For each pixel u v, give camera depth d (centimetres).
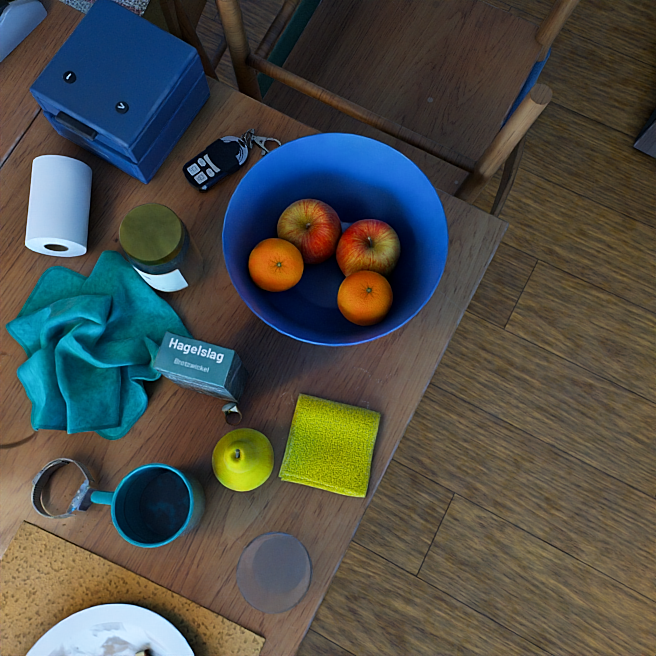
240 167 90.6
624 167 173.4
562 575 151.5
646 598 150.7
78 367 83.5
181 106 87.8
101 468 82.6
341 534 81.0
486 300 165.5
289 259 78.5
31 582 79.5
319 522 81.3
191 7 102.2
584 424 158.9
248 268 79.8
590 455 157.3
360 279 78.1
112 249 88.9
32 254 88.7
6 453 83.0
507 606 150.0
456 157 94.9
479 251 89.1
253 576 79.9
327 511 81.6
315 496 82.0
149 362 85.0
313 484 81.6
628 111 176.9
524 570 151.7
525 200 171.4
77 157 91.8
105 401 81.9
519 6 183.6
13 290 87.6
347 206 88.0
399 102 118.3
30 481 82.3
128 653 77.4
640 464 157.0
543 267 167.5
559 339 163.4
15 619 78.7
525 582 151.1
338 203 87.9
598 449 157.7
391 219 86.1
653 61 180.0
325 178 85.8
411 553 152.3
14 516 81.4
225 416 82.6
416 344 86.3
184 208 90.3
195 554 80.5
